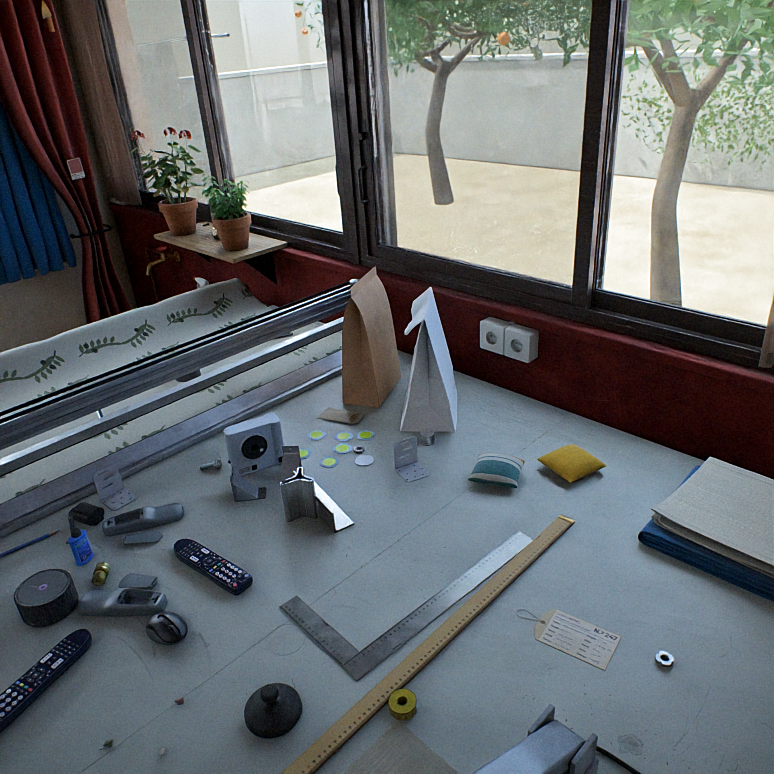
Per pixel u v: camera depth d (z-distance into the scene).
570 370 1.818
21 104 2.810
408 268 2.168
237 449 1.570
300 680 1.090
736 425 1.545
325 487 1.545
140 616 1.233
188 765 0.975
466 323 2.025
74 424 1.867
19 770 0.984
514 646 1.123
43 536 1.441
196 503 1.522
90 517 1.457
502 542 1.347
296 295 2.607
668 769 0.927
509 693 1.046
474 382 1.946
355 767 0.957
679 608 1.173
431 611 1.197
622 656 1.093
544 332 1.832
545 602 1.203
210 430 1.765
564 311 1.807
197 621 1.214
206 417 1.778
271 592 1.266
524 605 1.200
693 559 1.251
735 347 1.518
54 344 2.205
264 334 2.003
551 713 0.916
